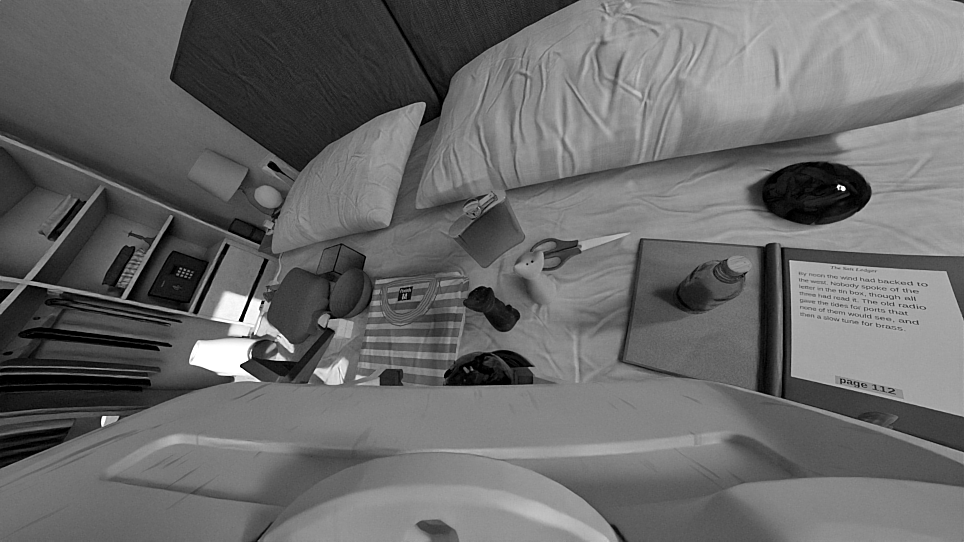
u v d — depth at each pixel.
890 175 0.187
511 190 0.430
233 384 0.080
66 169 0.897
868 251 0.179
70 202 0.960
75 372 0.948
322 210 0.586
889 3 0.167
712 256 0.243
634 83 0.251
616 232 0.310
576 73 0.286
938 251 0.161
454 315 0.349
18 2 0.550
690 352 0.224
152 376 1.419
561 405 0.066
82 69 0.693
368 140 0.589
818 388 0.164
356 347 0.484
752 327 0.205
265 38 0.549
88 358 1.181
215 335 1.763
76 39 0.611
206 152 0.936
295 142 0.883
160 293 1.255
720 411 0.056
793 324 0.185
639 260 0.281
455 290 0.363
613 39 0.267
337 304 0.513
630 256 0.291
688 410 0.058
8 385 0.803
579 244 0.327
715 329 0.220
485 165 0.368
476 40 0.530
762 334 0.200
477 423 0.058
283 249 0.797
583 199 0.352
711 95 0.217
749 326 0.207
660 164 0.311
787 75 0.187
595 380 0.262
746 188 0.249
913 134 0.189
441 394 0.075
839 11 0.176
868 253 0.173
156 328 1.464
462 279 0.367
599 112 0.273
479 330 0.359
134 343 1.235
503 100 0.354
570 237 0.341
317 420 0.059
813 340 0.175
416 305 0.387
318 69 0.621
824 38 0.175
